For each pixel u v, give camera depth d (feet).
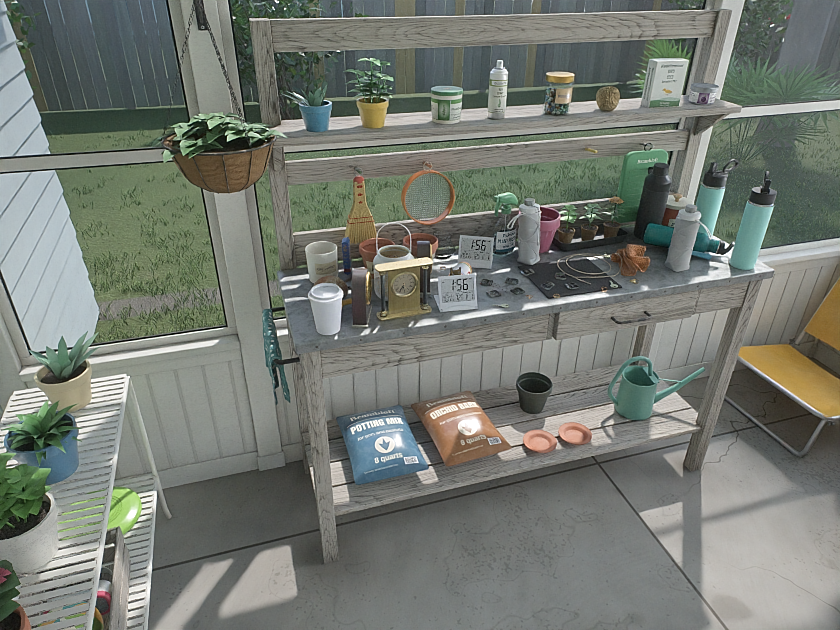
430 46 5.926
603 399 8.324
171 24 5.506
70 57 25.088
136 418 6.538
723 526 7.445
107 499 4.875
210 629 6.259
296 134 5.550
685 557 7.061
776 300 9.647
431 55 29.308
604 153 7.096
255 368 7.343
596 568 6.917
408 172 6.485
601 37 6.403
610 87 6.430
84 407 5.817
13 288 7.410
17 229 7.863
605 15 6.301
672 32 6.617
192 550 7.057
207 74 5.660
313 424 5.893
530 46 30.546
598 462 8.327
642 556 7.062
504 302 6.011
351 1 27.156
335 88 28.723
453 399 7.799
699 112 6.591
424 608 6.475
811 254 9.221
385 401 8.265
